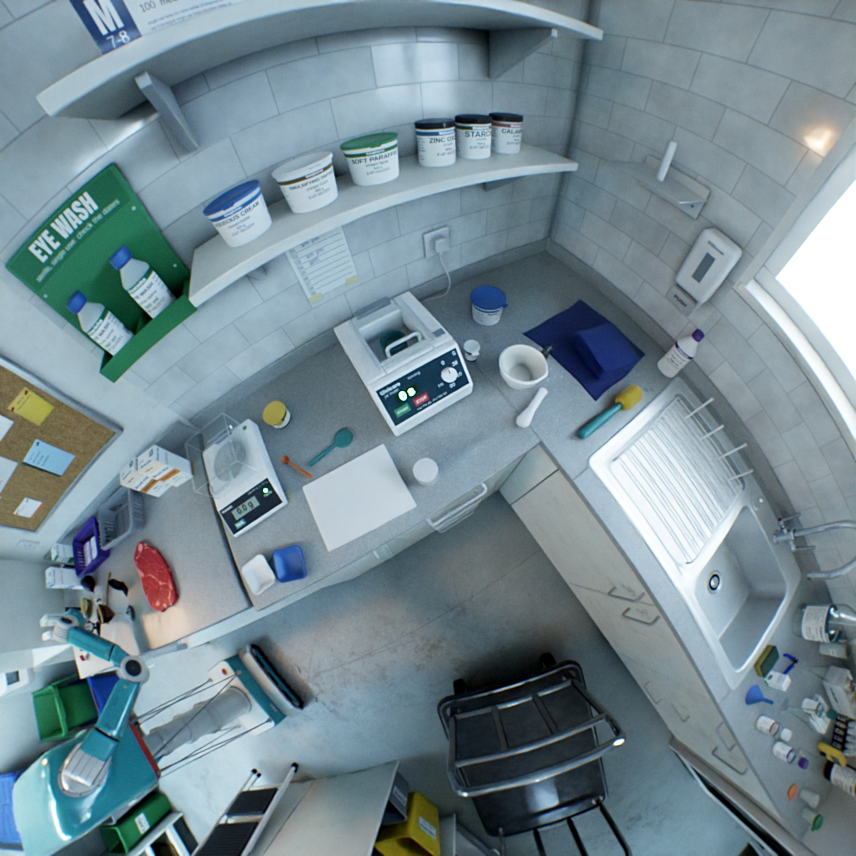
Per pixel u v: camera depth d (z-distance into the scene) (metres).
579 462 0.679
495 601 1.321
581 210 0.773
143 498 0.677
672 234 0.556
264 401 0.798
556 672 0.918
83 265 0.230
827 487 0.353
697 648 0.436
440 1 0.117
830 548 0.339
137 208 0.247
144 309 0.365
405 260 0.766
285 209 0.410
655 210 0.553
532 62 0.338
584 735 0.744
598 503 0.634
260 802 0.490
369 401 0.777
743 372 0.564
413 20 0.181
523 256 1.002
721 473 0.632
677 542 0.571
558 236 0.938
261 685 1.005
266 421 0.713
